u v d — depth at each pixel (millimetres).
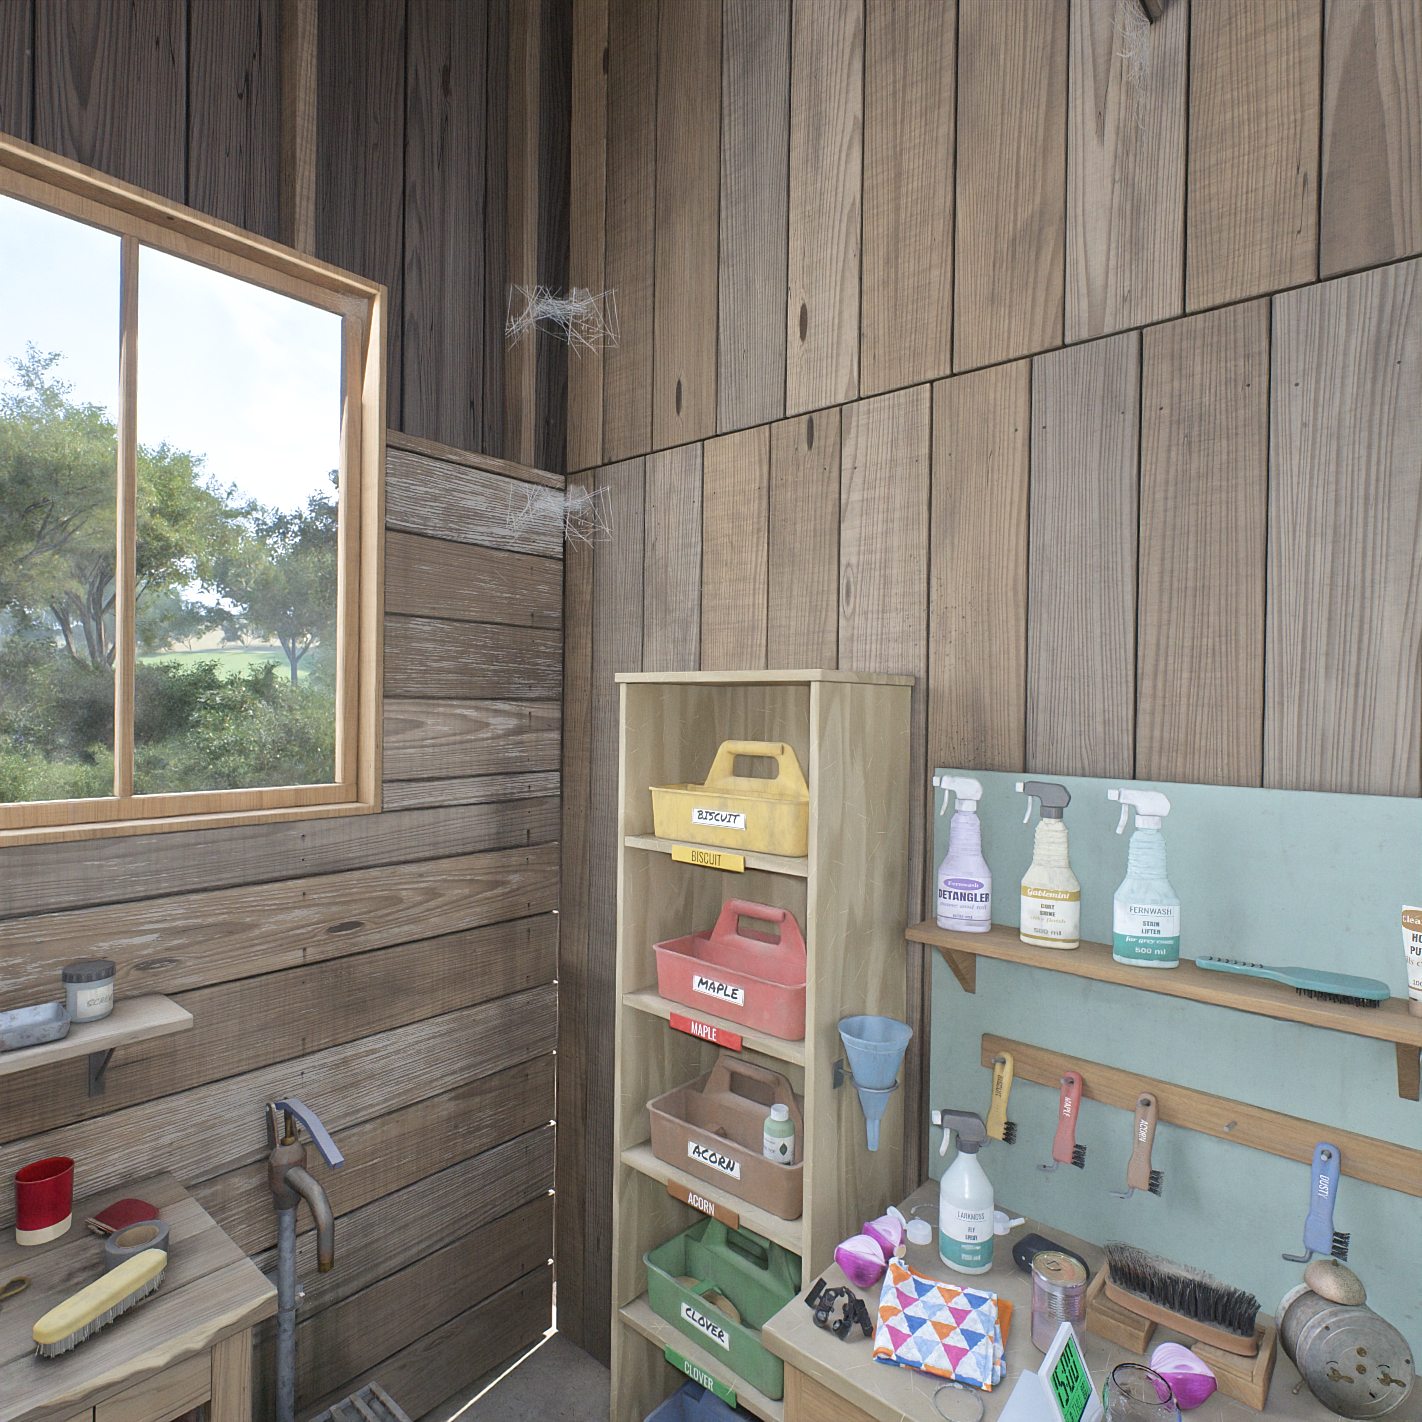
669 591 2152
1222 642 1356
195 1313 1298
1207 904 1353
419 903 2098
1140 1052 1416
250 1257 1823
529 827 2347
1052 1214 1509
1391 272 1220
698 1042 1965
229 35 1851
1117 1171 1439
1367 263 1238
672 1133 1722
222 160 1845
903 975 1702
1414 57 1204
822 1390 1205
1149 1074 1407
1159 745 1415
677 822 1716
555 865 2416
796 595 1897
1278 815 1292
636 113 2240
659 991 1764
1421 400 1198
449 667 2151
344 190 2047
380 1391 1811
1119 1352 1219
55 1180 1465
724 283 2038
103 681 22708
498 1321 2295
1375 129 1232
